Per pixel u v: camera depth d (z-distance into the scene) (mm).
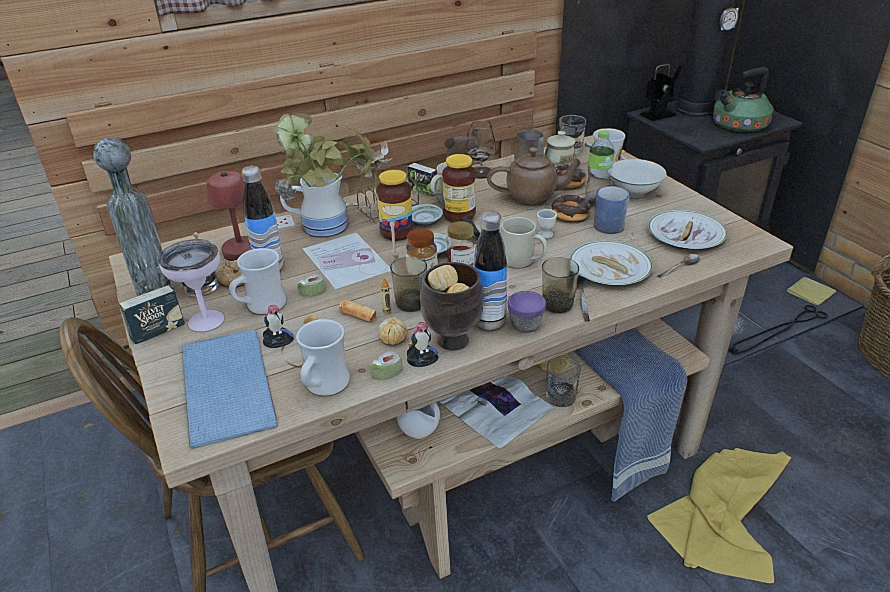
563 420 1749
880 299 2416
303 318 1583
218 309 1619
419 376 1419
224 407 1354
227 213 2340
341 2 2191
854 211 2716
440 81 2451
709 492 2064
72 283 3083
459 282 1486
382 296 1562
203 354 1480
